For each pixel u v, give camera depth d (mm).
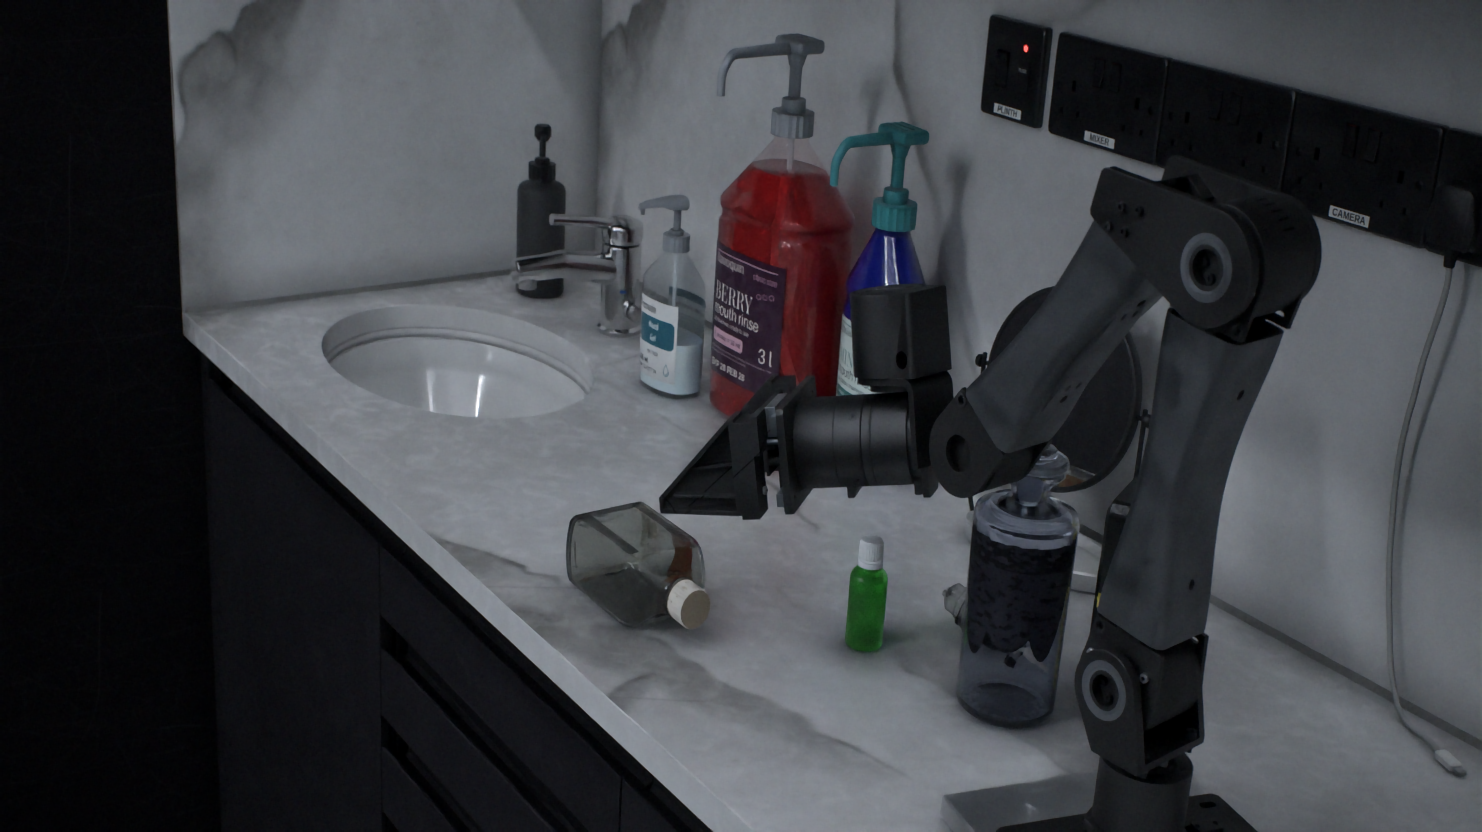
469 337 2389
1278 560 1628
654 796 1519
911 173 1982
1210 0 1605
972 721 1468
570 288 2483
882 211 1862
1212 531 1199
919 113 1957
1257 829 1347
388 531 1949
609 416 2047
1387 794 1404
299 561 2110
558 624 1579
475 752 1757
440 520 1762
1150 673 1203
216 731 2503
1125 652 1216
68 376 2238
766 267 1951
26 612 2300
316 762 2160
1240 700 1528
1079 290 1187
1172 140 1654
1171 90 1645
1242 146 1587
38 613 2309
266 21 2232
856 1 2020
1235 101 1586
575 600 1623
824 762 1397
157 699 2438
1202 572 1203
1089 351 1207
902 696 1499
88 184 2181
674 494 1400
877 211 1867
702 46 2291
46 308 2198
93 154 2174
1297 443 1592
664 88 2379
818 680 1515
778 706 1471
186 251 2264
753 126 2221
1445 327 1453
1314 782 1414
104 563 2338
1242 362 1120
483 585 1641
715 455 1387
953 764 1406
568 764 1589
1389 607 1518
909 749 1422
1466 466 1454
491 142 2453
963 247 1927
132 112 2184
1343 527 1563
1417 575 1507
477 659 1722
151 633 2404
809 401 1393
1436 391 1468
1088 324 1188
